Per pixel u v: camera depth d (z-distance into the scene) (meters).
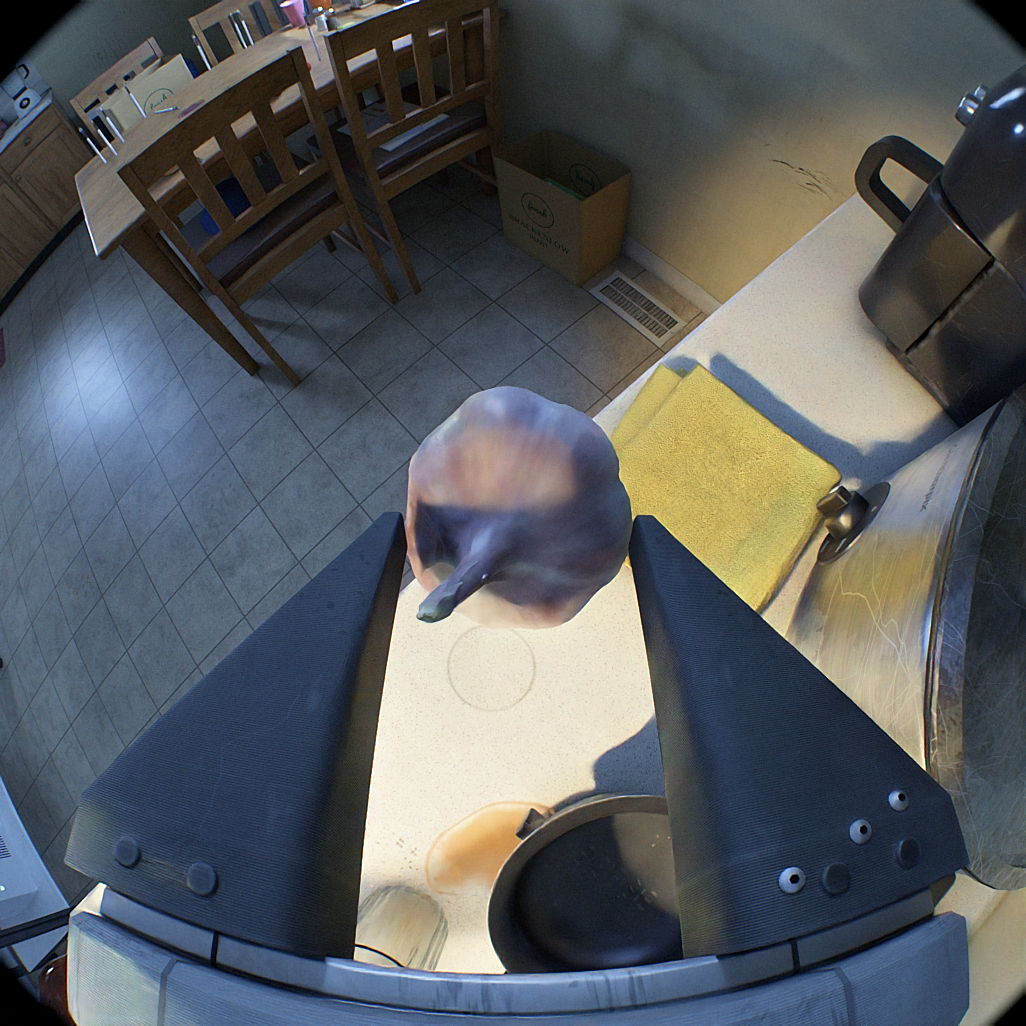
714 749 0.062
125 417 1.476
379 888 0.296
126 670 1.242
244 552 1.318
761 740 0.061
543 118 1.237
